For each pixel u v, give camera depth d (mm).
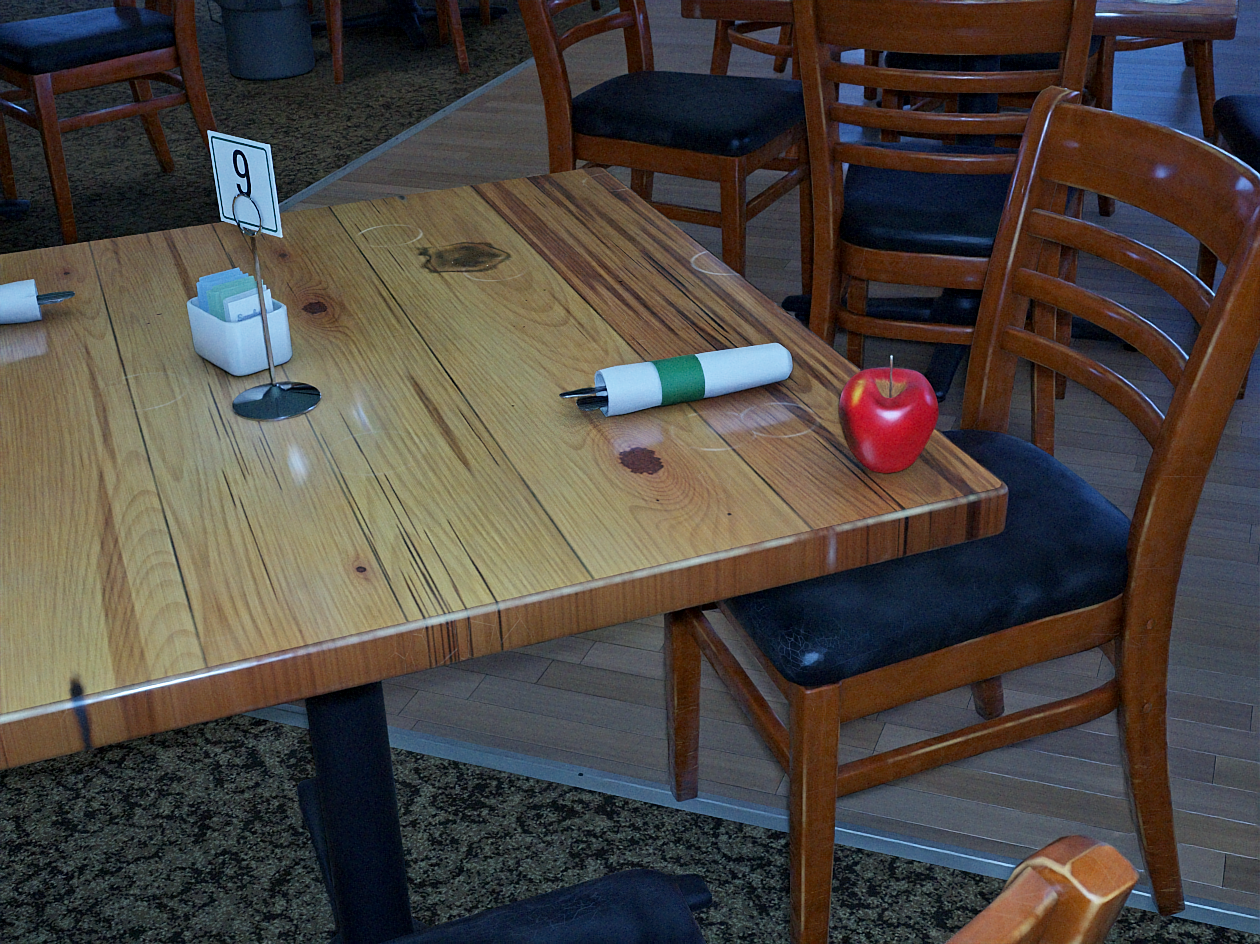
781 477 1269
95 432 1382
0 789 2184
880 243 2650
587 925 1244
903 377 1251
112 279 1702
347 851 1686
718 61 4643
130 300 1648
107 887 2008
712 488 1258
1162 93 4972
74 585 1163
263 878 2013
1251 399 3097
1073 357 1860
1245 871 1966
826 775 1646
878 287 3661
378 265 1712
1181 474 1647
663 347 1498
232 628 1106
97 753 2247
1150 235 3893
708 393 1386
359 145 4771
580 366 1467
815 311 2747
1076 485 1837
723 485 1261
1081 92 2429
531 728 2265
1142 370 3227
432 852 2044
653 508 1233
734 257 3213
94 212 4311
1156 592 1711
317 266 1715
